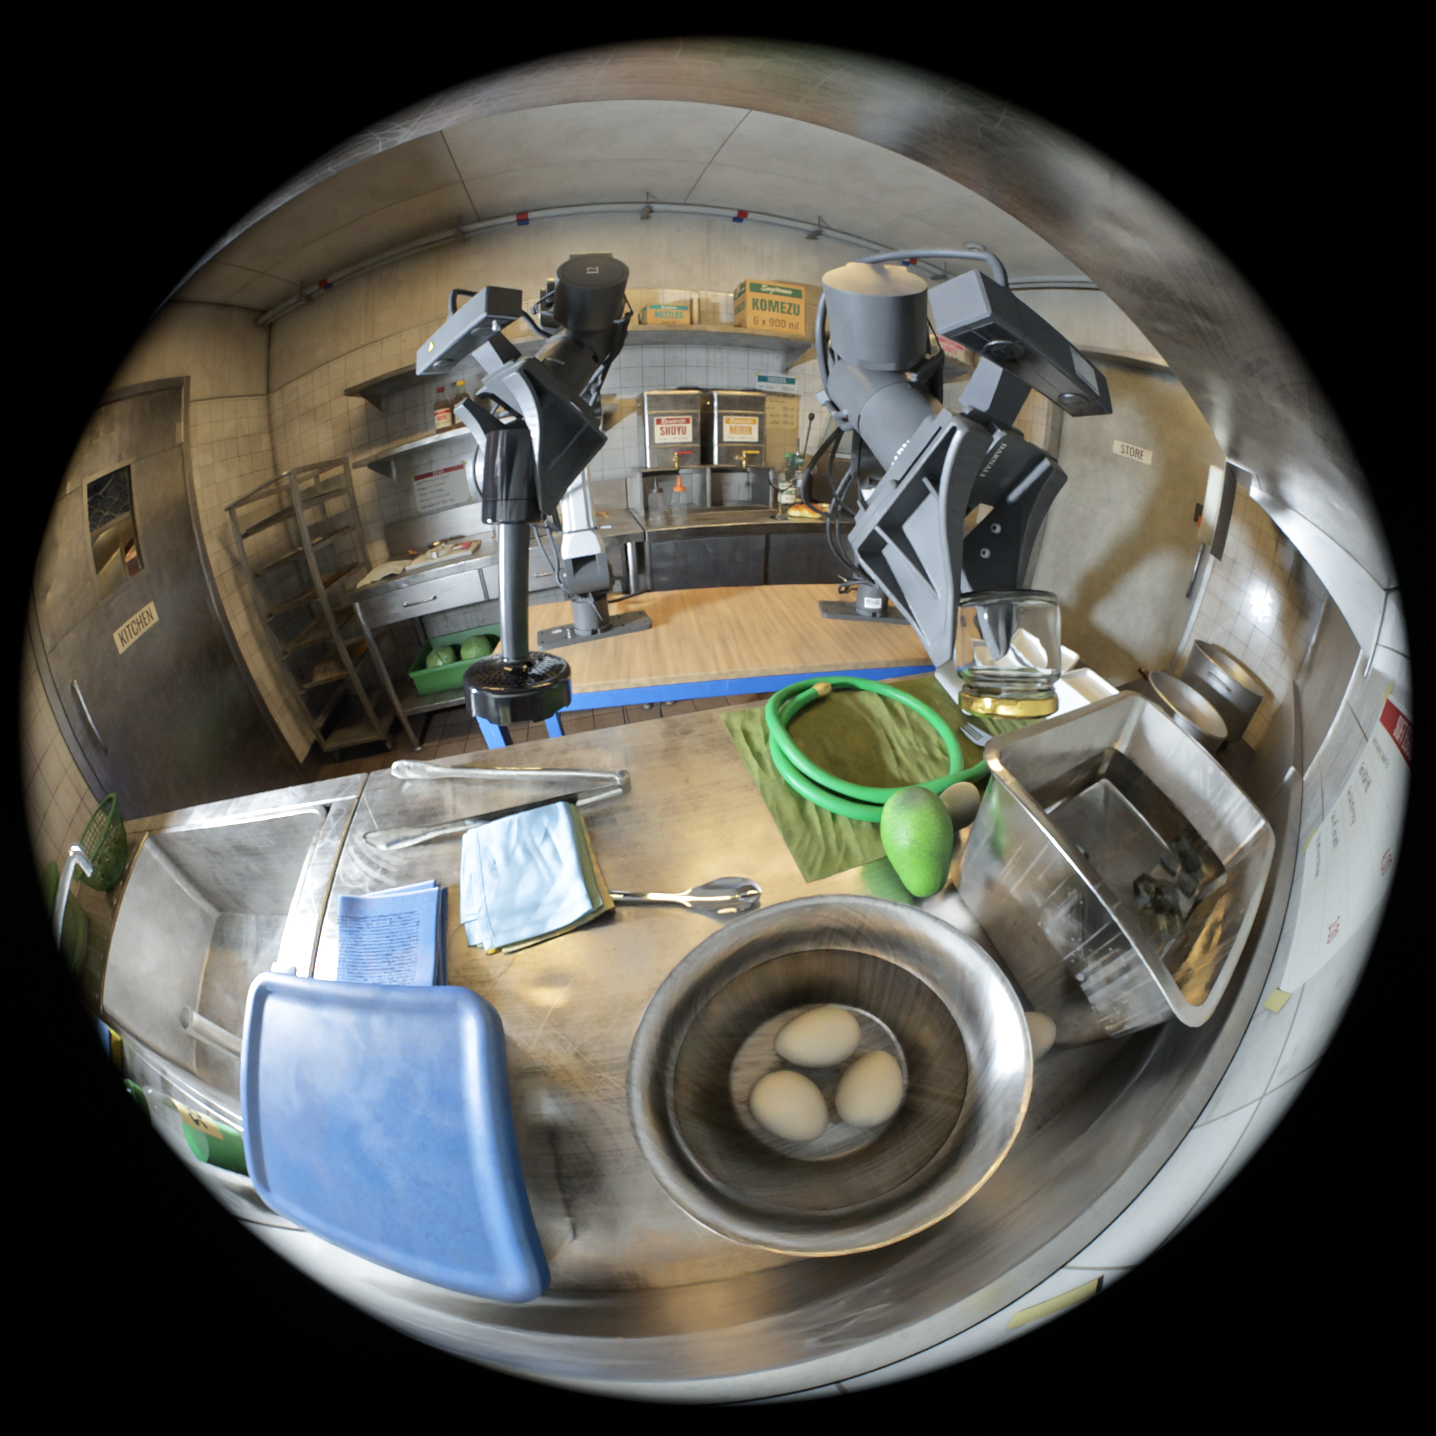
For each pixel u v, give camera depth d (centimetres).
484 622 197.5
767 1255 10.5
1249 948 9.2
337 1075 11.1
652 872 36.1
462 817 40.2
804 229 100.2
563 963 28.8
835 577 178.0
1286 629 51.4
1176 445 82.6
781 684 64.7
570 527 57.3
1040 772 30.9
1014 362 10.9
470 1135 11.1
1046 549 186.8
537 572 138.9
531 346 112.9
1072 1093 15.5
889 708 55.2
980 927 29.8
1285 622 51.3
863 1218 10.2
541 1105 19.3
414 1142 9.7
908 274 12.5
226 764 87.4
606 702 61.8
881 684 57.0
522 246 88.2
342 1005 14.8
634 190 72.0
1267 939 7.9
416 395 119.5
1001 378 12.5
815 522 155.6
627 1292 7.2
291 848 40.5
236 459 73.7
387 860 34.7
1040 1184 7.3
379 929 27.4
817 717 53.6
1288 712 35.8
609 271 19.1
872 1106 16.7
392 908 29.3
